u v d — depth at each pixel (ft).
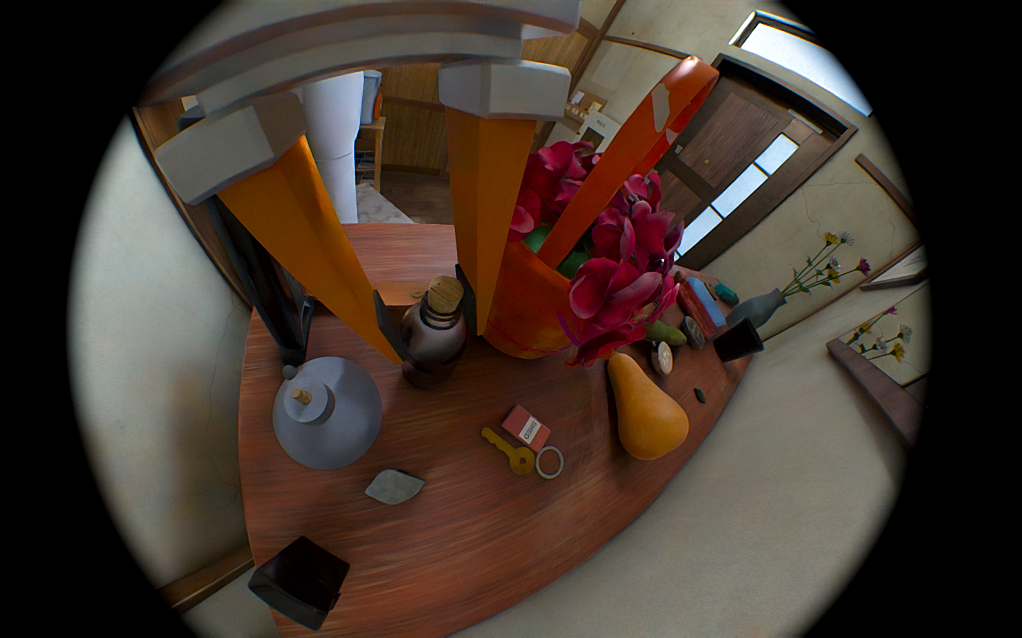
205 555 0.331
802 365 0.803
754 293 2.425
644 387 0.633
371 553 0.318
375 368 0.523
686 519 0.427
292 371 0.382
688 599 0.197
